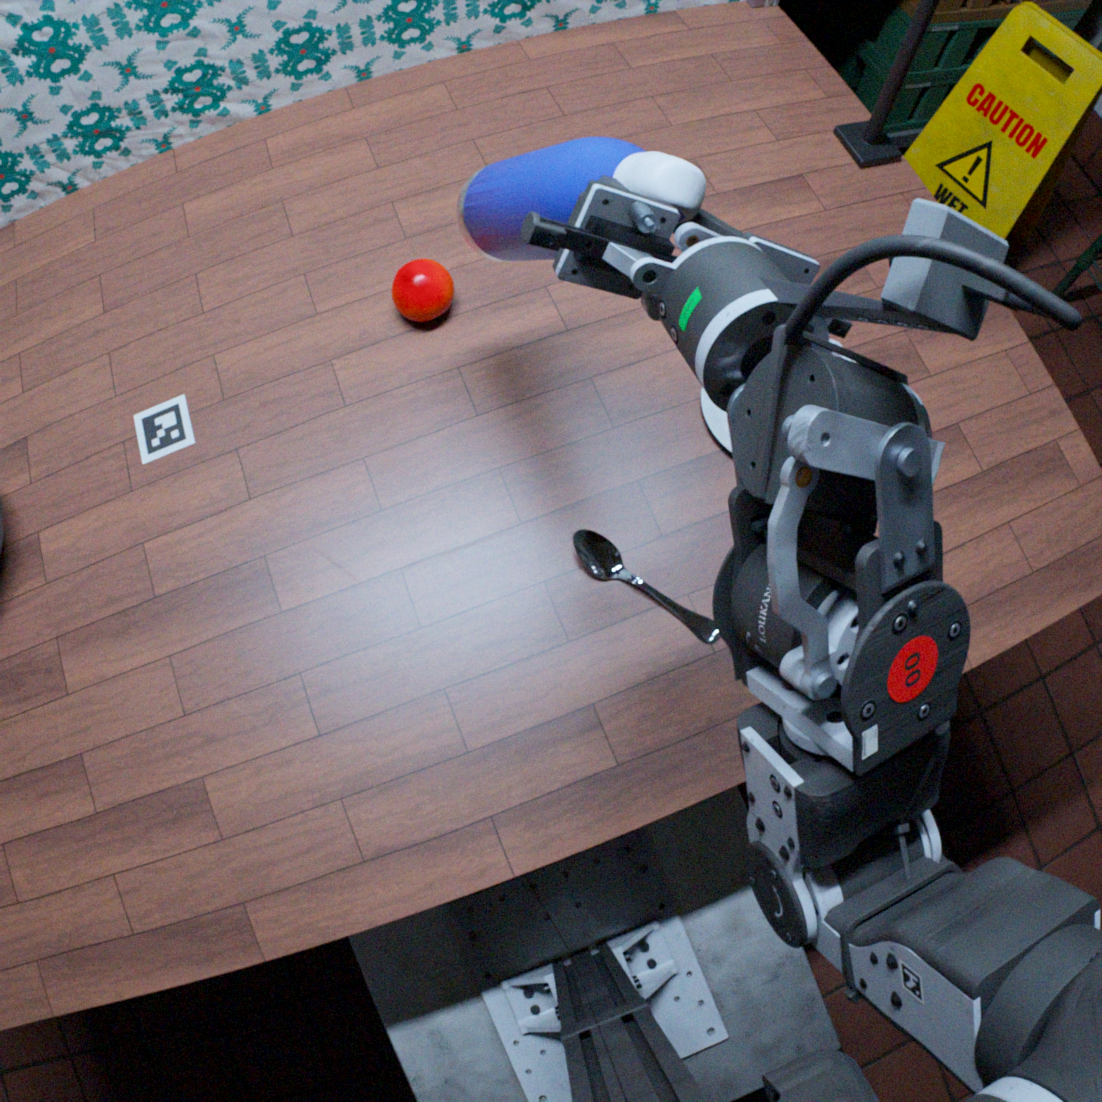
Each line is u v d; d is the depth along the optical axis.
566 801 0.630
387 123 0.835
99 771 0.628
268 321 0.755
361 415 0.726
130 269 0.777
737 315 0.304
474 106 0.842
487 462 0.713
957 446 0.725
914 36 0.668
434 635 0.668
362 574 0.682
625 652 0.665
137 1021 1.194
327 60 0.809
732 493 0.334
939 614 0.284
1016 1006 0.222
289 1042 1.195
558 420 0.725
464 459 0.714
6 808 0.615
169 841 0.613
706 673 0.661
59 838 0.609
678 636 0.669
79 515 0.696
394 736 0.643
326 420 0.724
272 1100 1.163
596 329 0.754
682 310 0.331
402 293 0.717
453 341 0.749
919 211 0.229
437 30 0.826
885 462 0.251
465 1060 0.784
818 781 0.317
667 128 0.835
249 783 0.630
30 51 0.629
